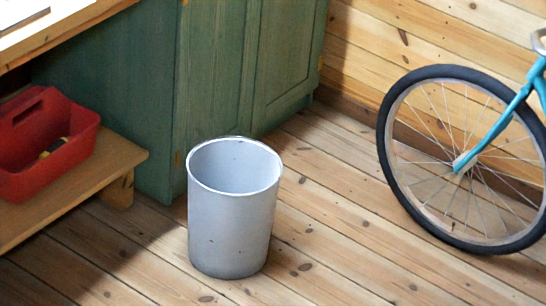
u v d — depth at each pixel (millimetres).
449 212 3955
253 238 3562
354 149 4170
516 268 3776
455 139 4083
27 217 3498
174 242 3746
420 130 4156
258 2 3750
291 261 3722
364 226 3871
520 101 3414
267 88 4011
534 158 3923
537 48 3084
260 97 3999
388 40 4070
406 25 4001
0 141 3527
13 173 3454
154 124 3736
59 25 3003
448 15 3887
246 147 3649
